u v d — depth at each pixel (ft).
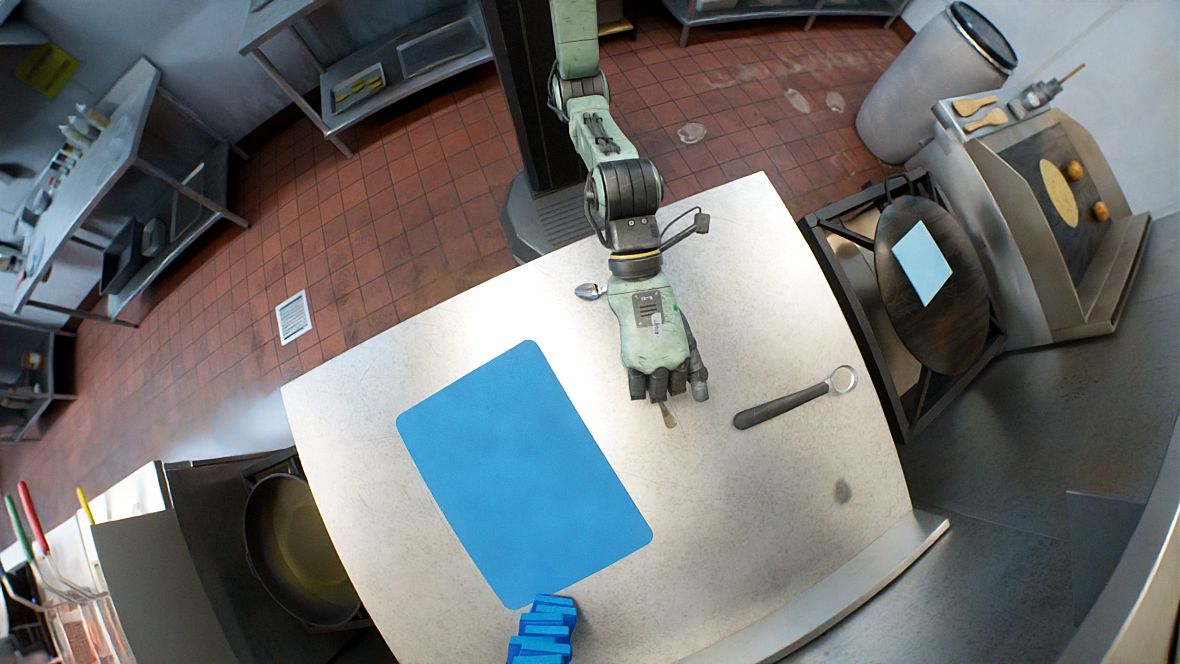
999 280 2.468
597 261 2.072
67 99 1.926
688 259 2.076
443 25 5.212
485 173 5.441
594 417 1.920
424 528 1.799
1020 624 0.641
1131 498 0.346
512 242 4.456
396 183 5.437
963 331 2.192
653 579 1.753
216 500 2.318
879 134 5.121
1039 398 1.682
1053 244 1.753
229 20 3.130
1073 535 0.520
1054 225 2.146
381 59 5.084
